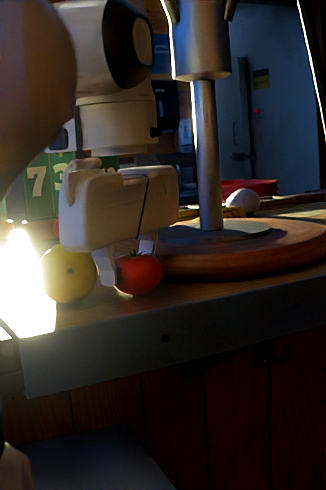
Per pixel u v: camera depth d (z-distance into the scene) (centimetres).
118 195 64.0
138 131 62.8
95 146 62.9
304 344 106.8
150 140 64.1
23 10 29.2
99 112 62.0
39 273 64.5
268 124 561.8
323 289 71.5
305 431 109.8
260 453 105.6
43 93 30.3
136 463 54.3
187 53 80.4
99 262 64.5
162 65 416.5
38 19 29.7
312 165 515.3
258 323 67.6
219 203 86.2
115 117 61.8
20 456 39.2
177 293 68.3
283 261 73.4
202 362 91.3
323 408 111.5
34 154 33.3
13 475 36.7
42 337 56.3
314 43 110.9
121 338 60.1
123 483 51.0
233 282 71.6
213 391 99.1
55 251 64.6
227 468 102.6
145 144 65.4
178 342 63.1
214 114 84.2
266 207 140.4
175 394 95.8
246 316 66.7
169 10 79.4
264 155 574.7
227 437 101.7
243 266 71.9
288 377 106.1
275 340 103.6
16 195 381.2
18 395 83.7
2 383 55.5
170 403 95.6
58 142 66.5
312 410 109.9
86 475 52.6
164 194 73.0
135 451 56.6
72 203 59.0
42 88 30.1
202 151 84.7
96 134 62.6
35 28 29.4
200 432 99.0
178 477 98.1
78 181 59.4
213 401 99.4
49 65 30.1
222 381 99.7
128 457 55.6
